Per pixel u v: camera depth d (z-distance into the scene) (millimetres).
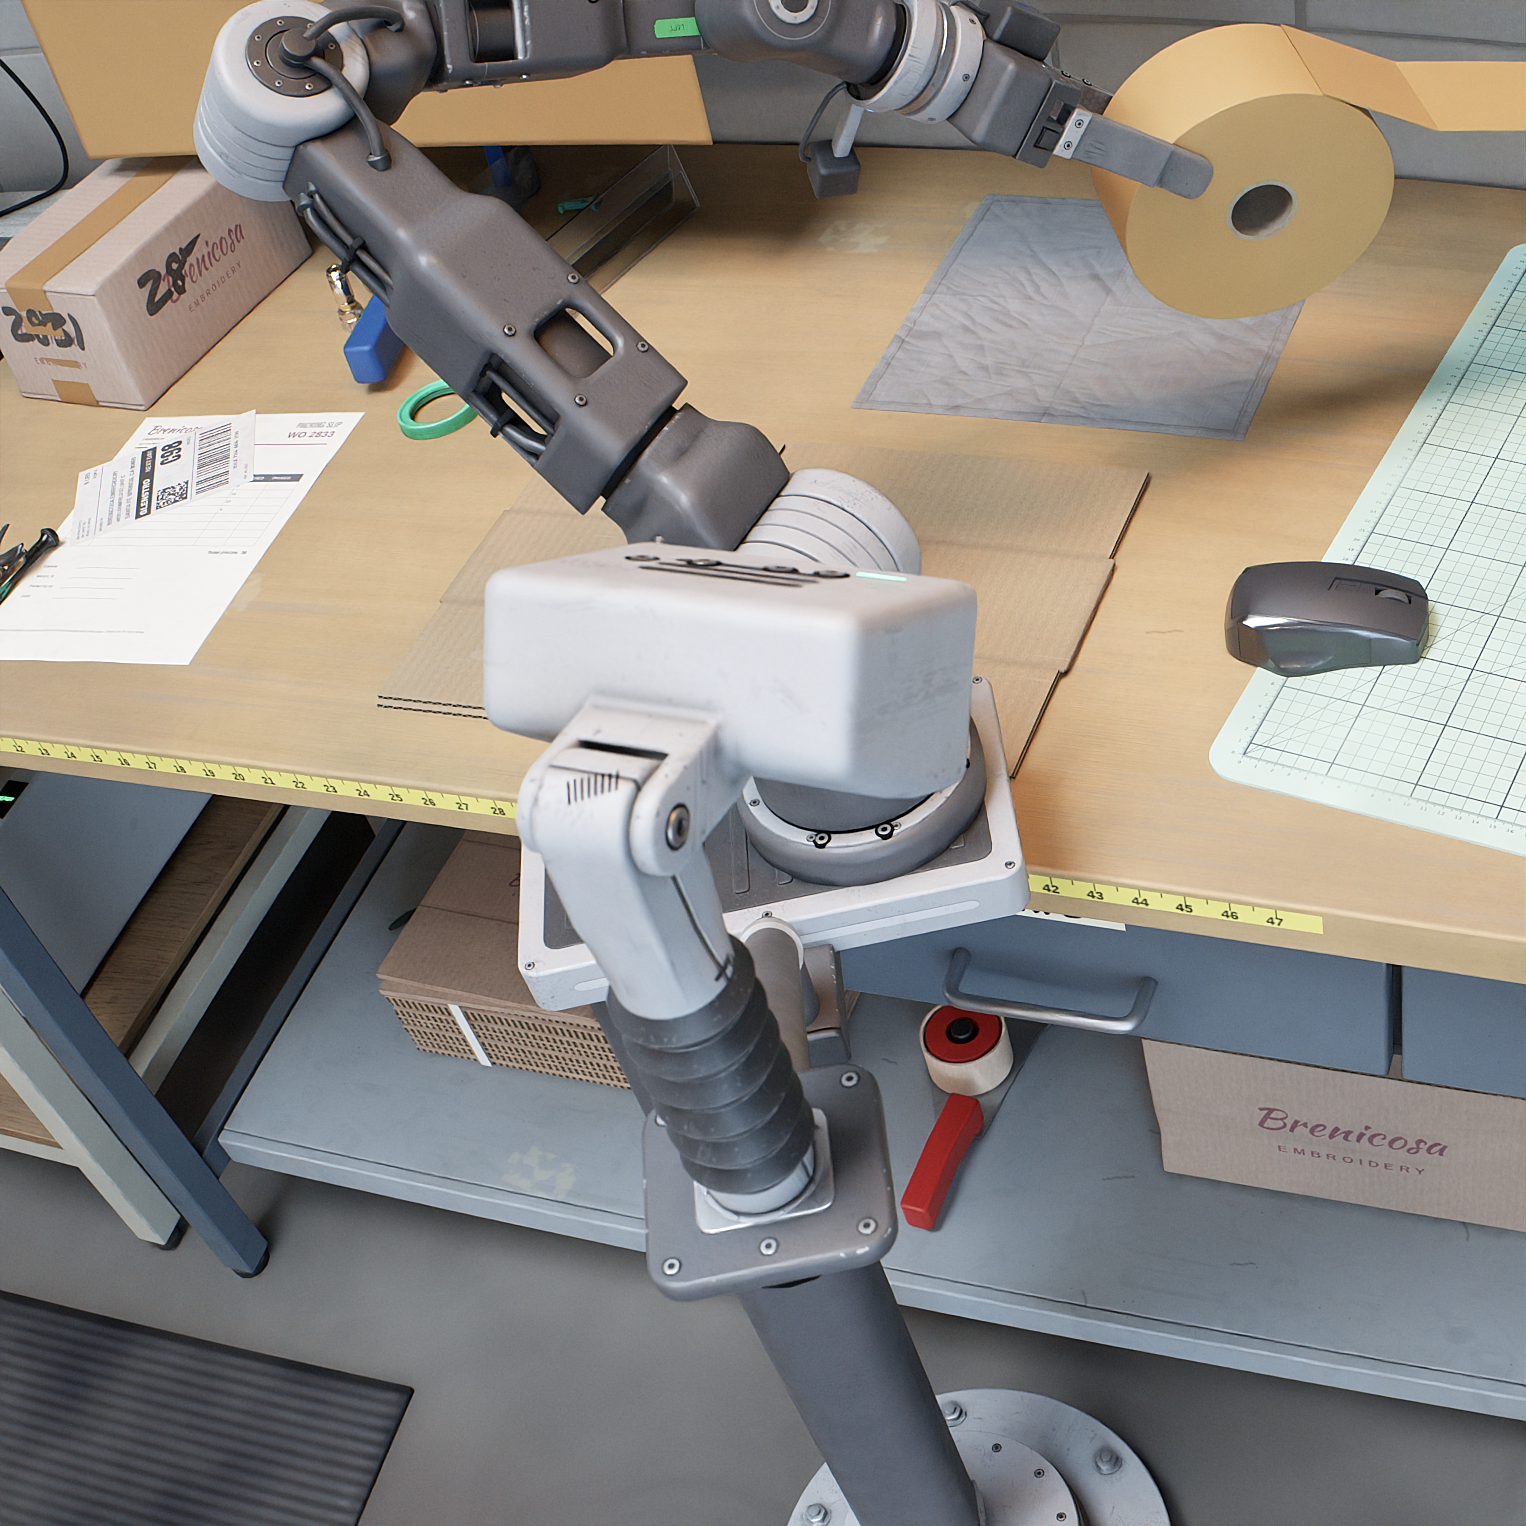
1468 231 1496
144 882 2063
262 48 769
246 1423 1904
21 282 1365
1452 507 1289
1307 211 1152
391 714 1211
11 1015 1739
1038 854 1121
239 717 1217
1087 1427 1856
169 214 1407
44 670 1259
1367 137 1117
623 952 419
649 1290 2004
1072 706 1190
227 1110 1943
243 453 1394
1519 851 1111
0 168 1783
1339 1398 1921
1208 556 1269
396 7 826
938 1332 1971
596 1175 1883
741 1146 476
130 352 1409
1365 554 1263
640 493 869
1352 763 1153
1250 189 1122
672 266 1511
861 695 408
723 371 1417
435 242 812
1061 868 1114
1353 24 1463
